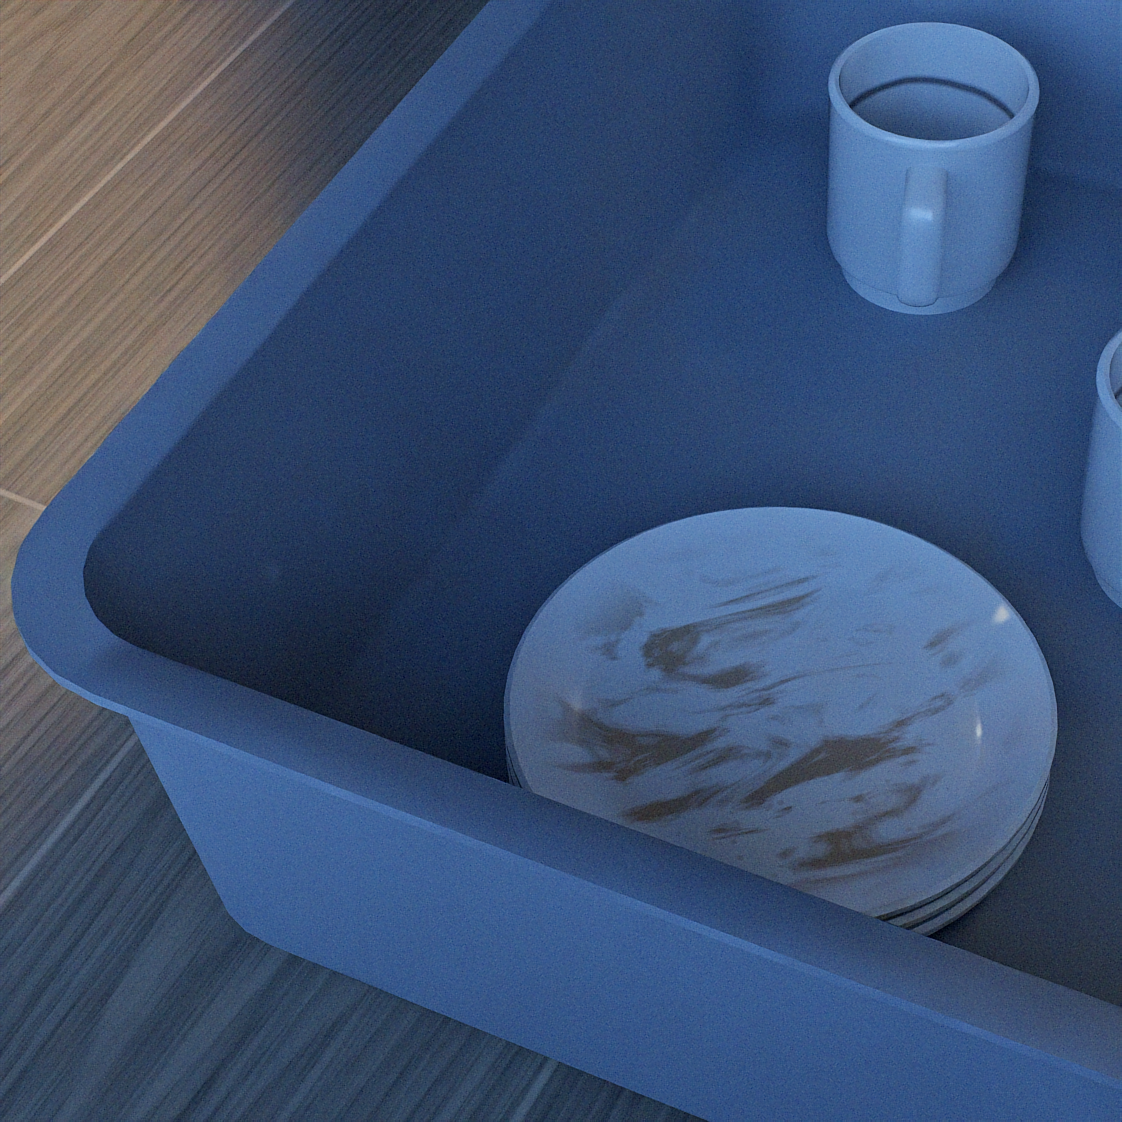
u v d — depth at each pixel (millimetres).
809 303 1002
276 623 823
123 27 1155
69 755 864
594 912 683
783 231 1033
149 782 855
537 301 939
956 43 981
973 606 840
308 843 732
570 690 828
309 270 800
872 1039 667
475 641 887
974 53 980
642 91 979
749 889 633
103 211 1064
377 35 1143
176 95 1118
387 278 837
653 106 991
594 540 918
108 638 697
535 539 919
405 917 740
